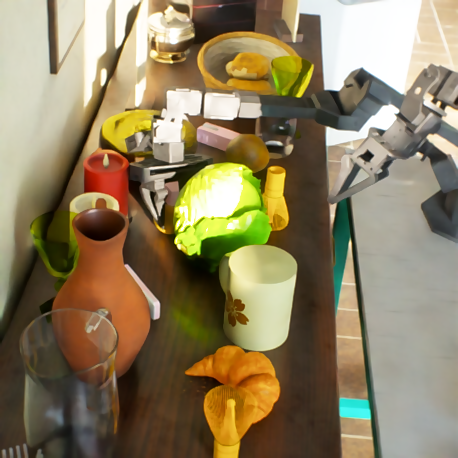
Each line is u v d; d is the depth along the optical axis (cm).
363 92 151.4
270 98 154.4
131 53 219.6
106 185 150.8
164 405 123.9
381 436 126.4
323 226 163.1
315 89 210.2
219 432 110.1
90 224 119.7
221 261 139.8
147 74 210.5
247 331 132.6
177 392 126.1
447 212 173.5
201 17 223.4
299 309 143.1
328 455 118.5
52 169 163.3
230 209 141.3
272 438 120.3
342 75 354.7
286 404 125.7
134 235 156.6
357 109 152.2
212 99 147.7
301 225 162.9
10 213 136.9
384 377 136.4
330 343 136.9
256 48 216.7
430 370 138.4
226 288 141.5
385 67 364.4
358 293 158.8
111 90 202.3
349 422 245.9
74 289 119.7
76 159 185.1
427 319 148.5
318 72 218.2
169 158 152.2
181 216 143.9
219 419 114.6
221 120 194.1
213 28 226.5
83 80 184.3
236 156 171.4
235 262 131.4
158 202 151.5
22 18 132.9
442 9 517.6
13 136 134.3
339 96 158.5
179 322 138.4
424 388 135.0
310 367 132.2
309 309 143.3
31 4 137.3
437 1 528.1
